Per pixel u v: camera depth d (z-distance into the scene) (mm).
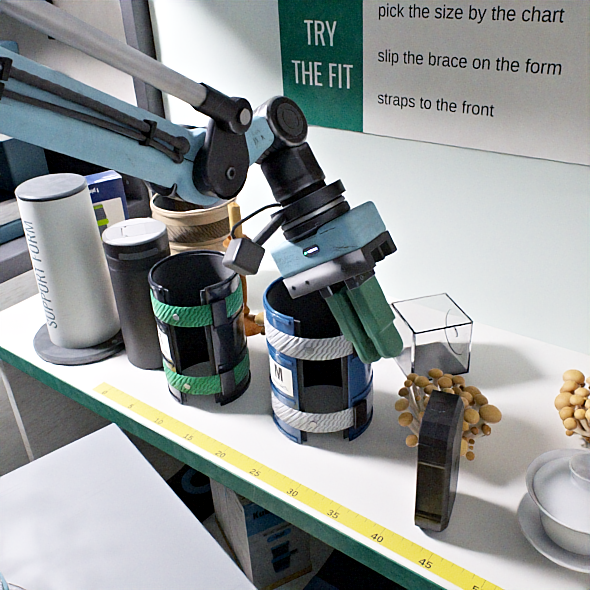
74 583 552
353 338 589
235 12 961
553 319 859
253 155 525
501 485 665
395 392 804
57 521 612
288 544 975
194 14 1010
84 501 632
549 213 802
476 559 590
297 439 730
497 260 872
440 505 590
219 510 1069
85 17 1191
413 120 856
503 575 574
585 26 690
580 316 834
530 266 847
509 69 755
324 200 545
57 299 871
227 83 1028
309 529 656
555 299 845
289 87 954
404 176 904
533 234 826
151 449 1291
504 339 892
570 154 754
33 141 381
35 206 811
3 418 1163
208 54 1027
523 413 758
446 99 817
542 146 769
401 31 815
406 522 630
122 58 363
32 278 1138
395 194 926
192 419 779
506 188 822
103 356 896
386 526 627
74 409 1166
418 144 871
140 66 374
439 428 558
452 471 583
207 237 935
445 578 574
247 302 1016
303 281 584
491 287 895
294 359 677
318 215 549
